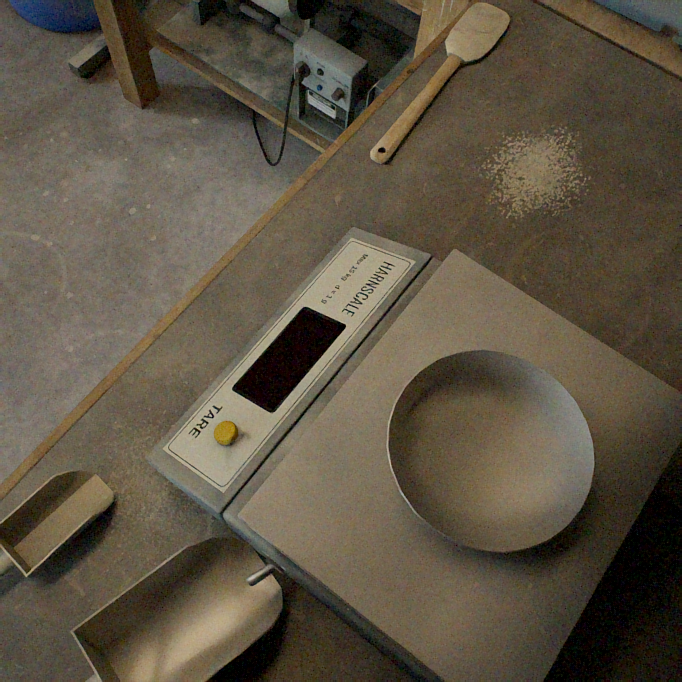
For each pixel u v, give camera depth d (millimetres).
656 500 602
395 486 534
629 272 742
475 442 548
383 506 528
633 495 538
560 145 806
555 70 852
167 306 1704
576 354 584
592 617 603
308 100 1582
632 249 754
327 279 677
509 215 766
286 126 1681
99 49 1952
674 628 602
